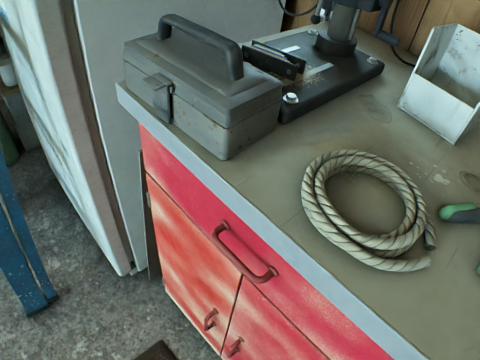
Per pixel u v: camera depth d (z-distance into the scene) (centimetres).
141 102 47.4
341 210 36.1
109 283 120.0
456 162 44.4
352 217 35.5
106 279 121.0
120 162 81.1
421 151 45.3
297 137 44.7
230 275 56.4
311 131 45.9
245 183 37.7
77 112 63.9
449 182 40.9
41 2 46.2
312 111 49.6
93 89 63.4
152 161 60.5
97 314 110.8
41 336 102.0
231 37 81.2
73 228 135.6
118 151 78.5
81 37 55.1
